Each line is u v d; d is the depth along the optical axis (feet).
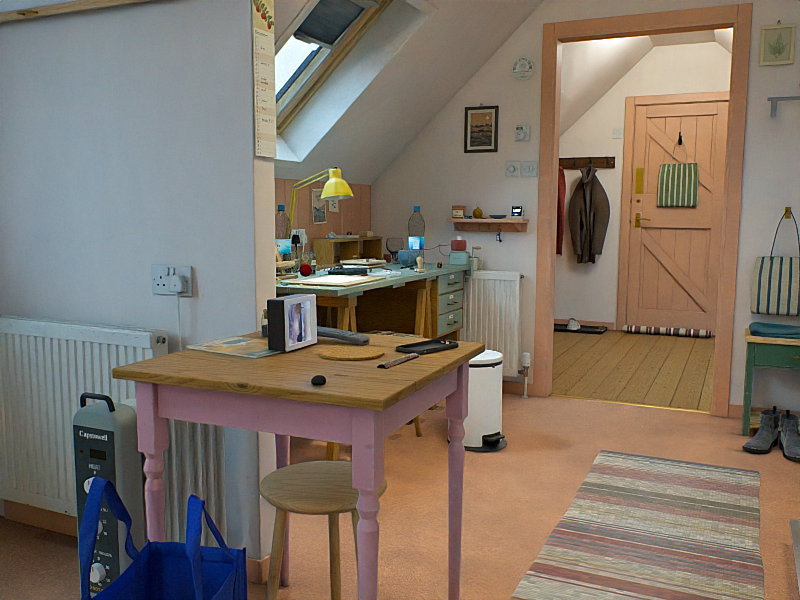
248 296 6.981
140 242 7.466
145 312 7.537
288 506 5.386
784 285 12.462
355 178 14.899
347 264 13.576
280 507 5.434
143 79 7.230
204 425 6.719
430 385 5.622
